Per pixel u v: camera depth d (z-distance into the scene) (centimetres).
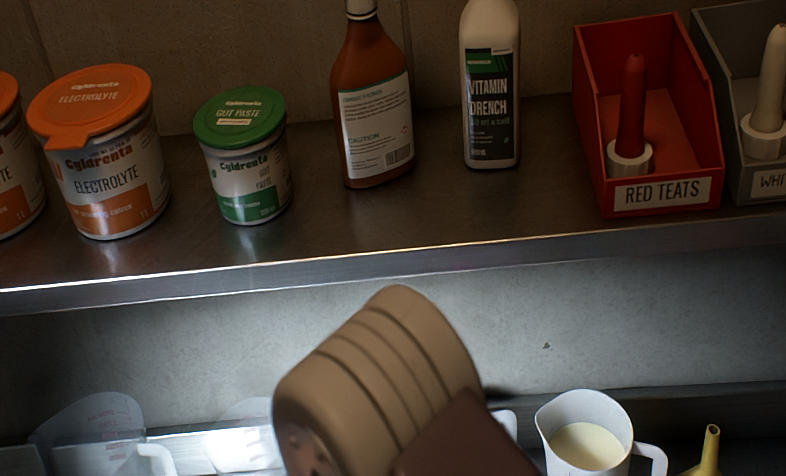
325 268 85.6
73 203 89.5
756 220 81.9
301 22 98.1
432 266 85.2
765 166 80.7
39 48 100.6
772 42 82.6
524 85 101.7
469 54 85.6
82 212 89.6
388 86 87.4
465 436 38.9
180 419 131.0
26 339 123.1
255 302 119.2
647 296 117.6
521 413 126.5
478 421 39.4
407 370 39.4
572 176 89.7
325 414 37.6
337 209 90.5
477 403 40.0
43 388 127.9
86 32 99.4
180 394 128.4
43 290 87.5
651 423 126.9
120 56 100.8
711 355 122.7
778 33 82.2
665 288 116.8
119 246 90.4
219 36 99.2
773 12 94.2
